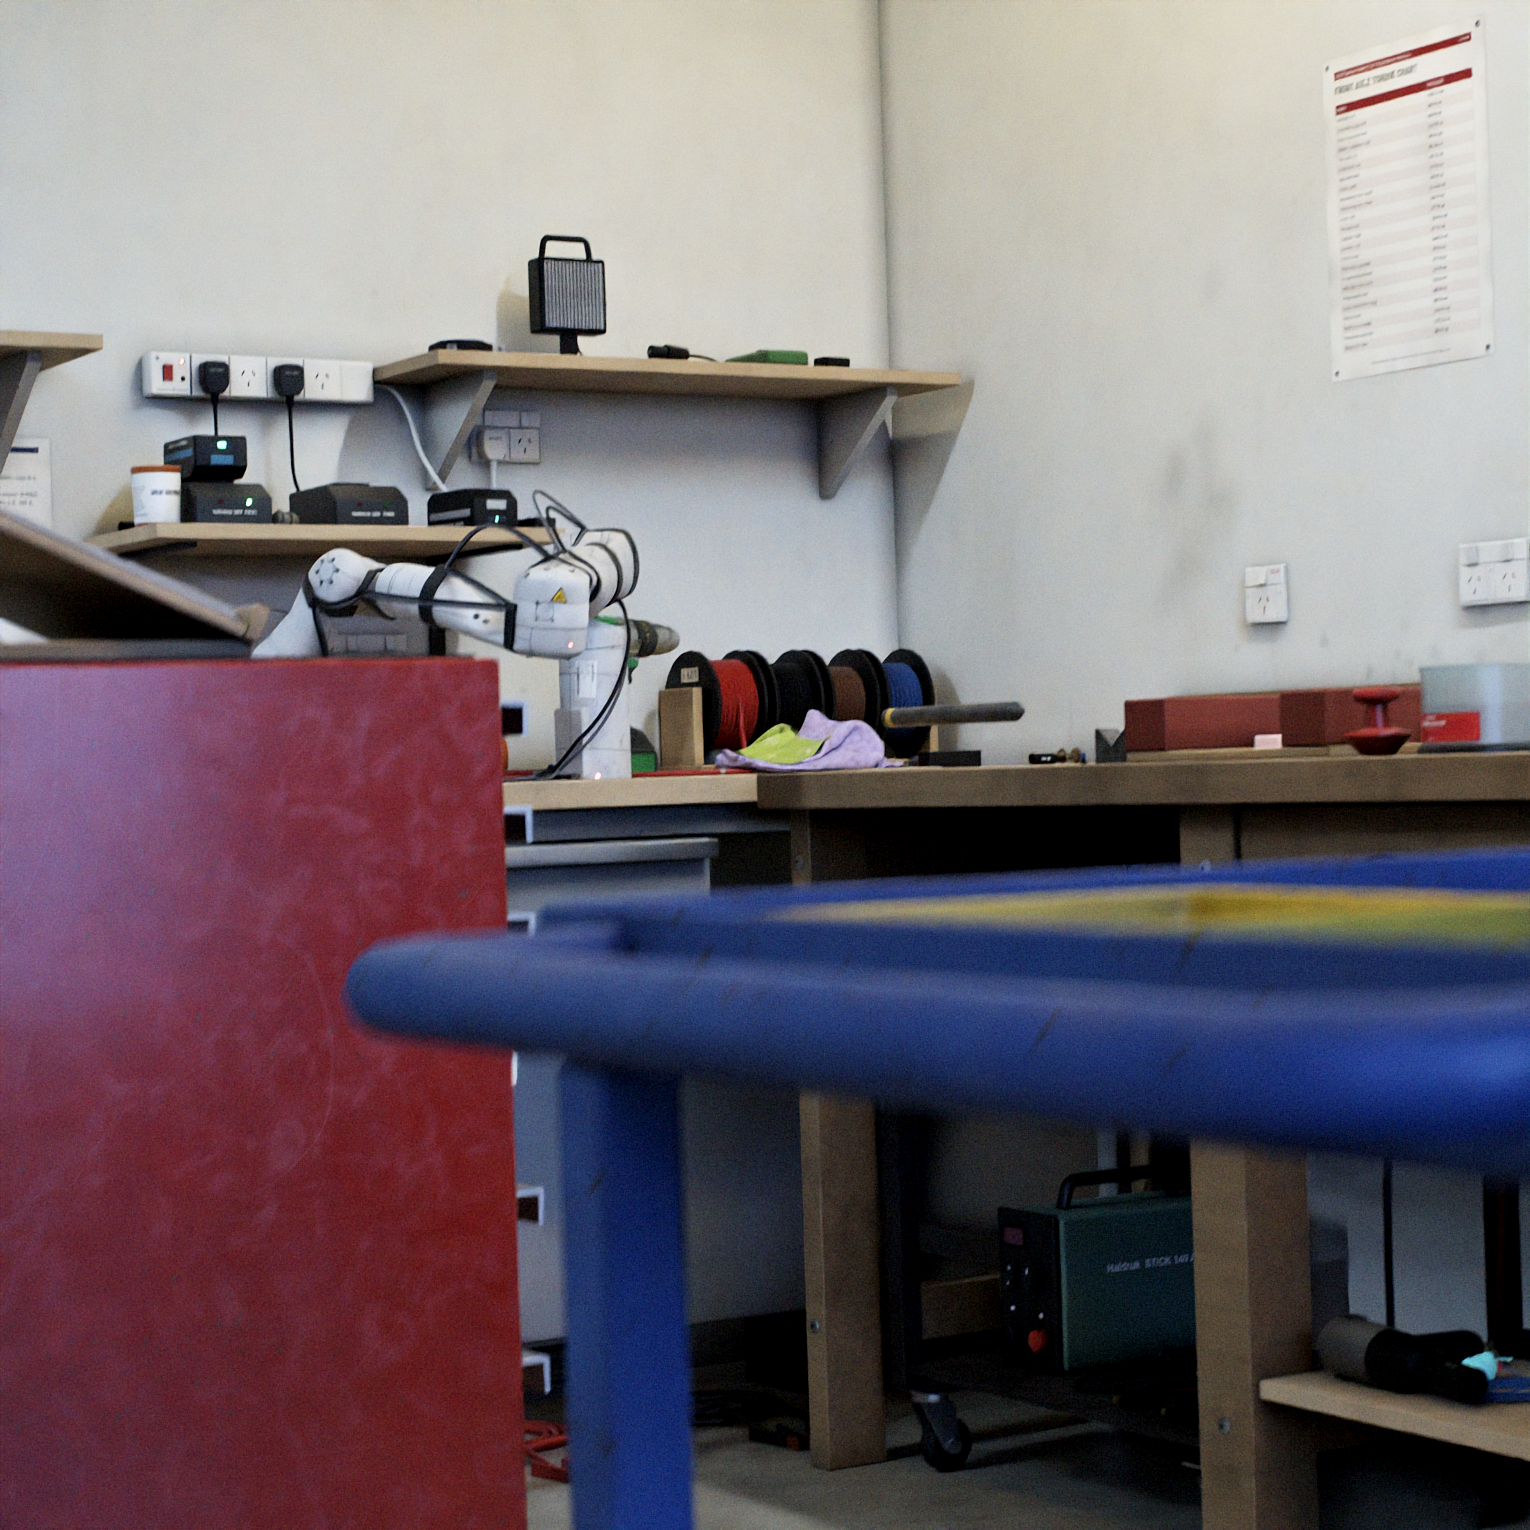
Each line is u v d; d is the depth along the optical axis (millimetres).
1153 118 4549
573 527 4832
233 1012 1971
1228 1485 3472
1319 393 4268
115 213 4467
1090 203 4677
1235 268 4406
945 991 543
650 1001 619
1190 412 4496
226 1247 1966
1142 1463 4148
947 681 5019
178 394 4469
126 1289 1933
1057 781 3616
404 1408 2026
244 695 1979
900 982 557
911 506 5090
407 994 710
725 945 749
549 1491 4097
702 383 4783
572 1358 830
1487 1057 472
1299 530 4309
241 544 4330
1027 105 4801
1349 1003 480
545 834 4107
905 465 5102
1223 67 4417
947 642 5016
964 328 4954
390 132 4687
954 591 4996
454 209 4738
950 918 879
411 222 4701
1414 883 993
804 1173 4188
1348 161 4206
